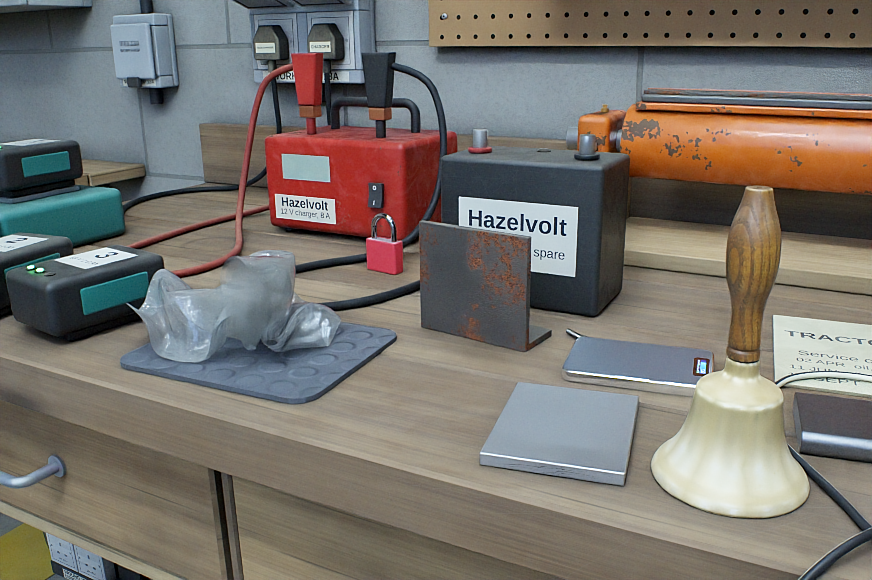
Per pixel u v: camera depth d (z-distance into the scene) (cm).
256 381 53.9
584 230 64.6
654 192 98.4
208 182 133.7
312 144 91.4
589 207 63.8
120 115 142.9
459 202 69.3
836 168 73.6
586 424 46.5
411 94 113.6
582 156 65.2
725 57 92.5
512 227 67.5
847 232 89.1
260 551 57.5
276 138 93.8
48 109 152.0
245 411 50.5
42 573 172.5
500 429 46.0
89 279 62.0
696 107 79.2
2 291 67.3
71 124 150.0
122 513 64.7
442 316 63.2
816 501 39.8
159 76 129.9
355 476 45.8
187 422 51.6
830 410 46.6
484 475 42.8
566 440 44.7
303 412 50.3
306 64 91.7
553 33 99.0
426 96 112.6
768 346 60.0
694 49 93.9
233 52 126.6
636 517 38.8
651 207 99.1
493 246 58.5
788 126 75.3
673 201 97.6
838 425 44.8
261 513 56.2
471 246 59.7
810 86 89.1
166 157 140.3
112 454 62.9
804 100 74.6
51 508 70.0
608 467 41.8
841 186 74.9
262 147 125.9
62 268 63.1
